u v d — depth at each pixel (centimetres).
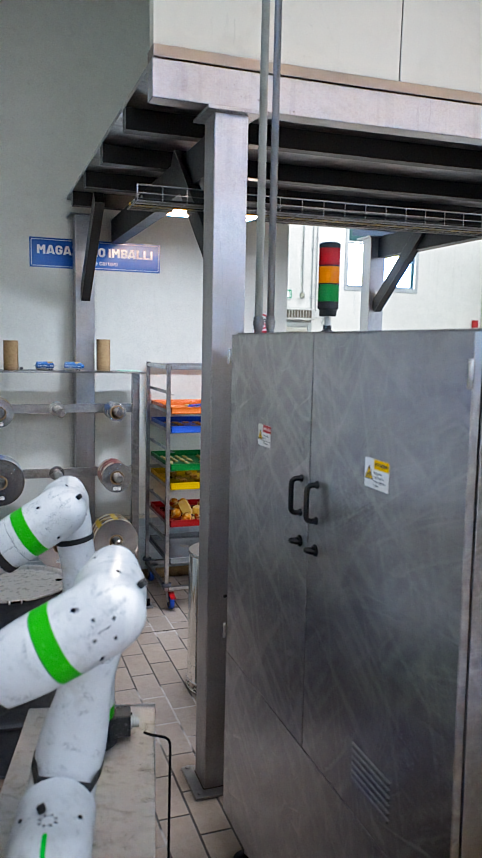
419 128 286.5
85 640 108.3
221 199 266.4
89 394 502.1
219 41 257.2
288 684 198.3
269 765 212.6
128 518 534.7
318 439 178.0
